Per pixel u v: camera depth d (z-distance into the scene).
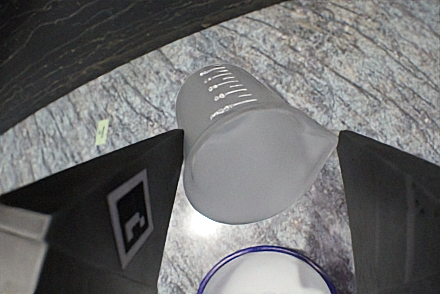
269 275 0.296
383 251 0.065
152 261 0.088
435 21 0.374
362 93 0.359
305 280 0.274
